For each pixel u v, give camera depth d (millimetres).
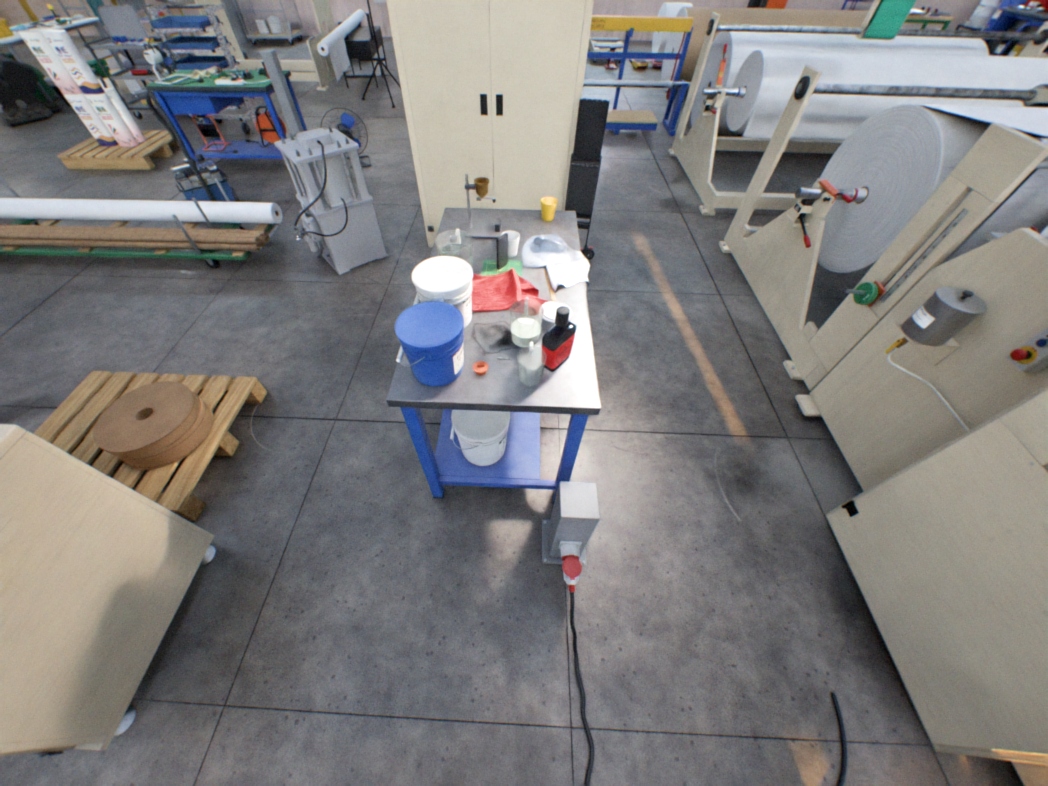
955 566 1233
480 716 1411
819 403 2204
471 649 1540
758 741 1368
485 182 1755
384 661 1514
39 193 4007
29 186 4111
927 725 1292
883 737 1374
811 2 8238
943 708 1247
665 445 2131
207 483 1979
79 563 1173
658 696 1448
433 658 1521
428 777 1309
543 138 2670
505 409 1268
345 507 1904
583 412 1261
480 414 1707
